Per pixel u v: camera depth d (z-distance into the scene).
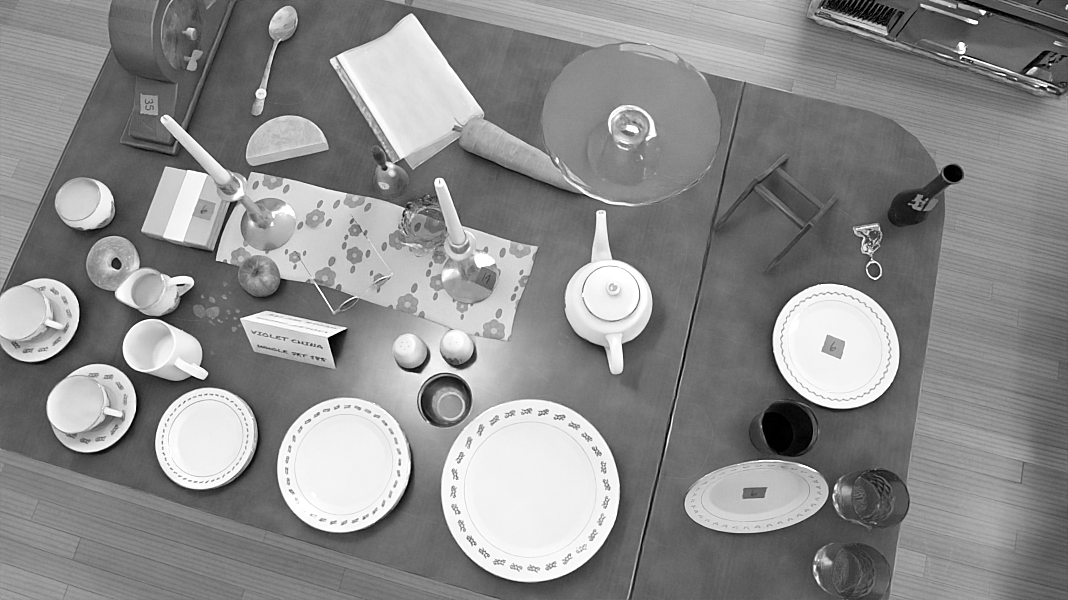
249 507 1.202
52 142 2.208
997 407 1.962
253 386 1.251
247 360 1.263
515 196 1.327
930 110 2.180
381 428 1.196
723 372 1.243
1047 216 2.092
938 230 1.298
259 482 1.212
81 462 1.225
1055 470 1.918
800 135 1.347
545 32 2.267
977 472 1.921
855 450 1.207
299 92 1.387
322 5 1.433
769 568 1.165
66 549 1.915
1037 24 1.957
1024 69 2.106
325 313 1.281
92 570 1.901
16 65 2.277
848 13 2.173
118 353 1.270
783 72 2.219
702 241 1.300
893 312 1.263
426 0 2.303
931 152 2.147
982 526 1.887
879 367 1.227
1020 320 2.019
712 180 1.328
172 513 1.934
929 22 2.050
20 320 1.263
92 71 2.265
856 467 1.201
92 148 1.367
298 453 1.191
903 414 1.220
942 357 1.998
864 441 1.211
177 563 1.902
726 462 1.206
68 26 2.308
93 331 1.280
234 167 1.352
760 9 2.274
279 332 1.197
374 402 1.241
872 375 1.226
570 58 1.394
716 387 1.237
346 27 1.420
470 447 1.183
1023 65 2.088
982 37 2.052
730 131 1.351
